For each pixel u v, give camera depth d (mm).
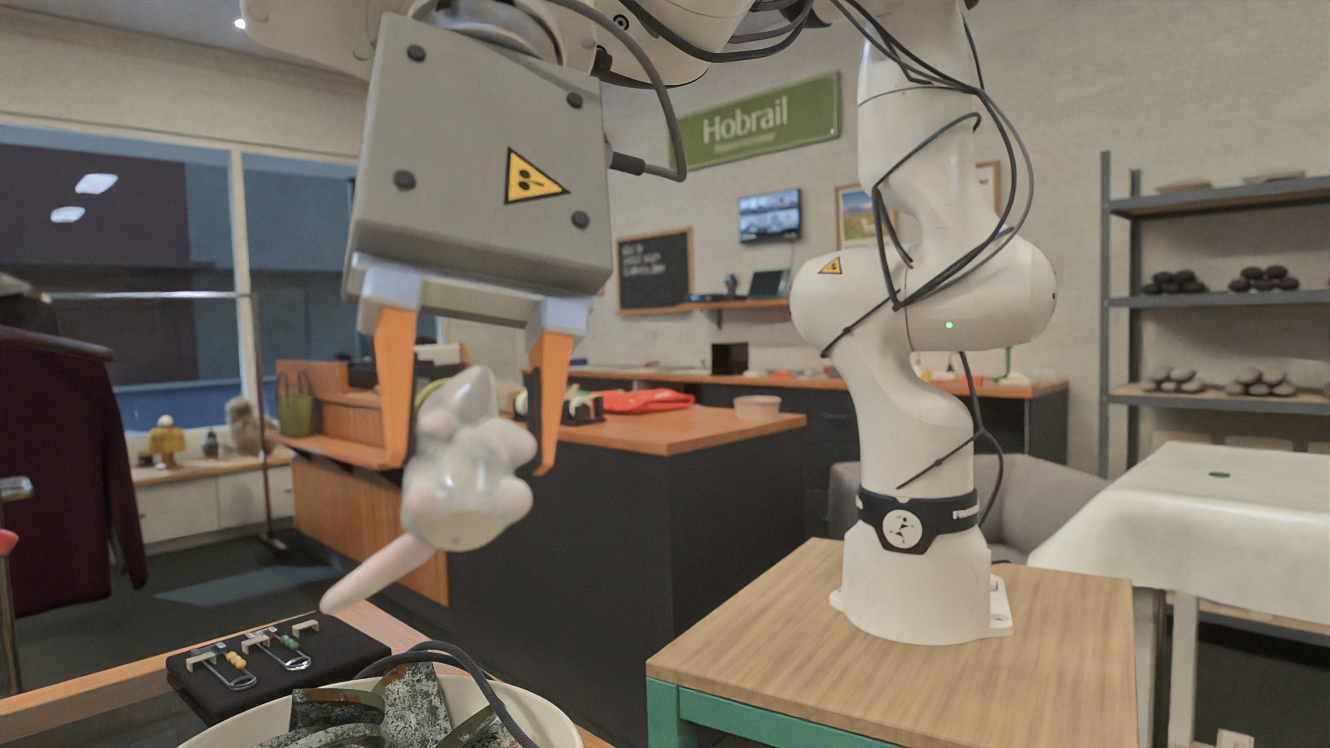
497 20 251
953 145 675
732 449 2093
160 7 3921
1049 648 673
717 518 2054
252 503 4322
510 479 200
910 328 695
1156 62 2930
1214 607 2539
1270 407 2350
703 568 2016
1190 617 1589
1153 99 2948
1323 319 2623
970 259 650
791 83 4129
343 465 3408
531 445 206
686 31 345
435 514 188
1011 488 2334
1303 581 1029
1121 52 3014
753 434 2162
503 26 251
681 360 4934
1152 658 1236
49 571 1659
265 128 4835
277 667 548
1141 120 2984
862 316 706
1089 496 2031
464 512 189
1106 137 3080
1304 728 2010
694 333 4833
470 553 2649
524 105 246
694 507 1982
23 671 2601
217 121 4627
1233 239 2797
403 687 436
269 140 4855
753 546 2178
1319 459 1427
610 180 5302
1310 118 2605
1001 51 3352
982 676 626
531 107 248
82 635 2920
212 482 4165
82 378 1699
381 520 3246
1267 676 2309
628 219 5198
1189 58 2850
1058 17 3172
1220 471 1359
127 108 4277
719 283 4651
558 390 222
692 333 4845
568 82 262
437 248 212
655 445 1926
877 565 723
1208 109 2820
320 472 3732
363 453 3057
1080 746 517
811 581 870
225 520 4218
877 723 563
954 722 556
